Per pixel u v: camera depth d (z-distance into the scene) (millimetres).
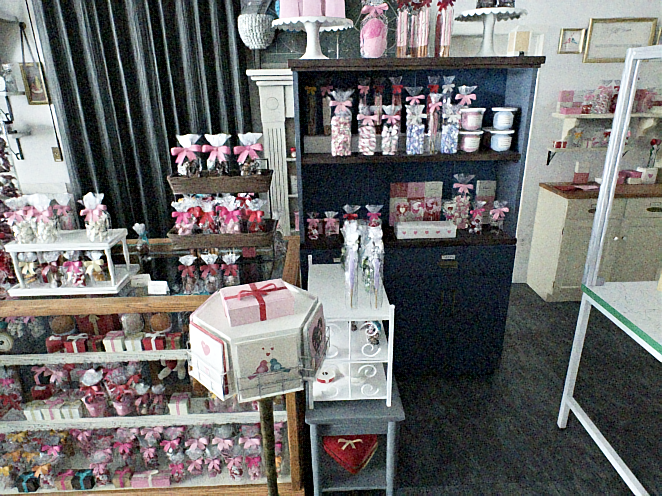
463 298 2447
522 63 2039
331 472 1796
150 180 3410
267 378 1061
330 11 2003
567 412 2216
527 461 2080
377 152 2318
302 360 1117
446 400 2486
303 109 2376
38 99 3256
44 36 2992
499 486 1955
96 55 3071
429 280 2393
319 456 1661
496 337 2533
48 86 3235
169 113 3227
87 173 3364
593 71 3337
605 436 2219
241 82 3128
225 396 1067
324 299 1633
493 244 2356
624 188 3364
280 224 3568
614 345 2974
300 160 2177
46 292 1455
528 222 3735
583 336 2064
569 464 2061
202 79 3170
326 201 2556
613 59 3299
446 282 2401
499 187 2494
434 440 2210
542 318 3324
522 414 2373
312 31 2089
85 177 3362
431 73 2338
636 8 3199
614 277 3439
